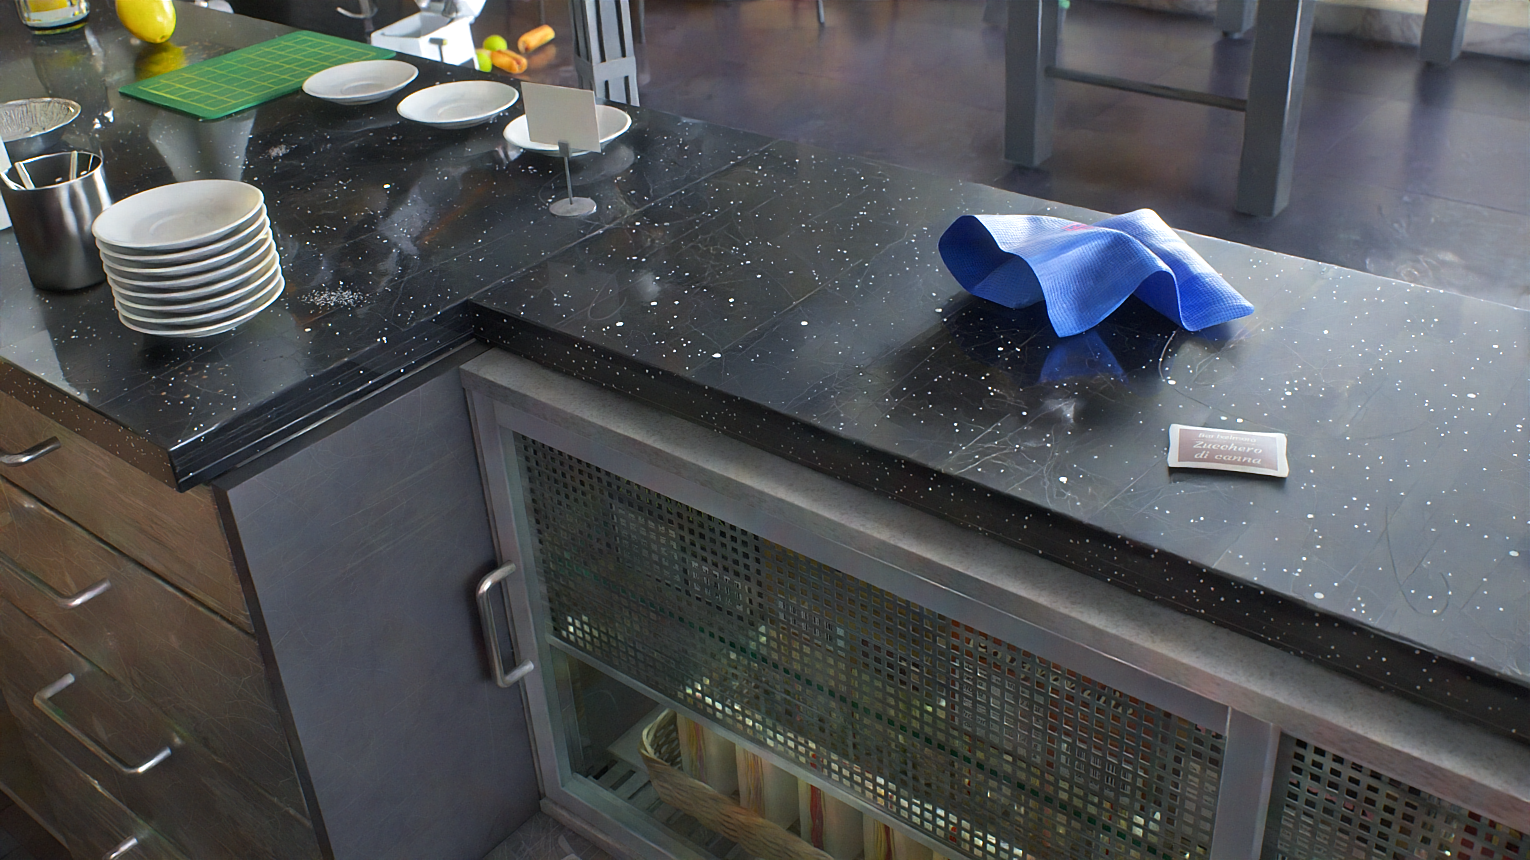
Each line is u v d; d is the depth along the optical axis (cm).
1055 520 79.8
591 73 194.2
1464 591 71.9
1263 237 322.2
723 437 94.8
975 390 91.2
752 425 92.4
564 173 126.8
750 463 91.9
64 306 109.4
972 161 370.1
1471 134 366.9
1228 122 383.4
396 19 515.5
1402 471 81.0
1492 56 416.1
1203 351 93.8
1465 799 66.9
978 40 456.1
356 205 123.2
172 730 121.1
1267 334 95.2
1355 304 98.1
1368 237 319.3
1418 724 69.2
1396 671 70.2
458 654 114.0
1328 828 82.4
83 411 96.9
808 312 101.6
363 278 110.6
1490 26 413.9
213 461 93.5
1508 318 95.3
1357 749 69.5
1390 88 398.4
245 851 122.7
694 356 97.0
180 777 125.3
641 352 97.9
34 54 168.6
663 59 457.8
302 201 124.7
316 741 104.8
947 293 102.9
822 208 117.1
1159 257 102.5
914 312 100.7
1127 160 364.9
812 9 496.4
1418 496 78.9
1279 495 79.7
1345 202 335.8
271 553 96.9
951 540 83.8
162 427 93.0
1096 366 92.9
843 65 442.4
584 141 115.9
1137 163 362.8
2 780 181.2
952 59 441.5
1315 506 78.7
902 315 100.4
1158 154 367.1
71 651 130.0
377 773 110.6
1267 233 323.9
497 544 113.2
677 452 93.5
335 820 108.5
